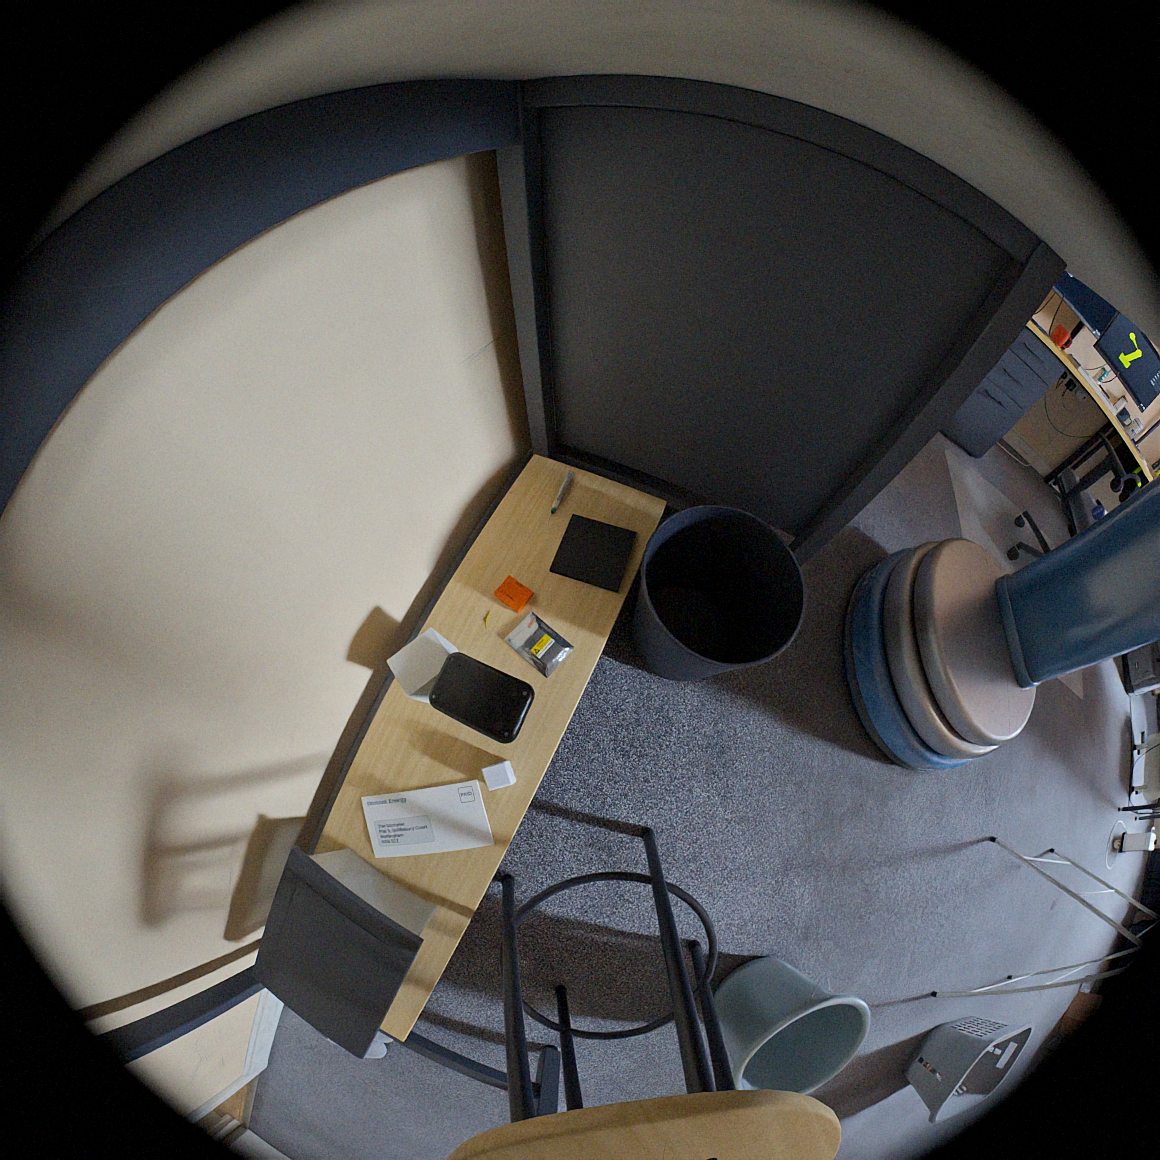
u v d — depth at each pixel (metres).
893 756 0.655
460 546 0.755
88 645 0.129
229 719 0.312
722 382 0.480
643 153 0.224
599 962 0.543
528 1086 0.136
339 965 0.281
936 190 0.105
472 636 0.622
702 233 0.295
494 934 0.564
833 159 0.149
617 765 0.715
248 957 0.320
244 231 0.097
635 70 0.112
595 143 0.224
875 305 0.267
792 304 0.326
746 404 0.494
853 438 0.441
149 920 0.142
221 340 0.170
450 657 0.473
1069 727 0.646
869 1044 0.338
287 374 0.252
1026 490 1.134
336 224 0.193
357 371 0.331
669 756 0.722
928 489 1.039
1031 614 0.454
